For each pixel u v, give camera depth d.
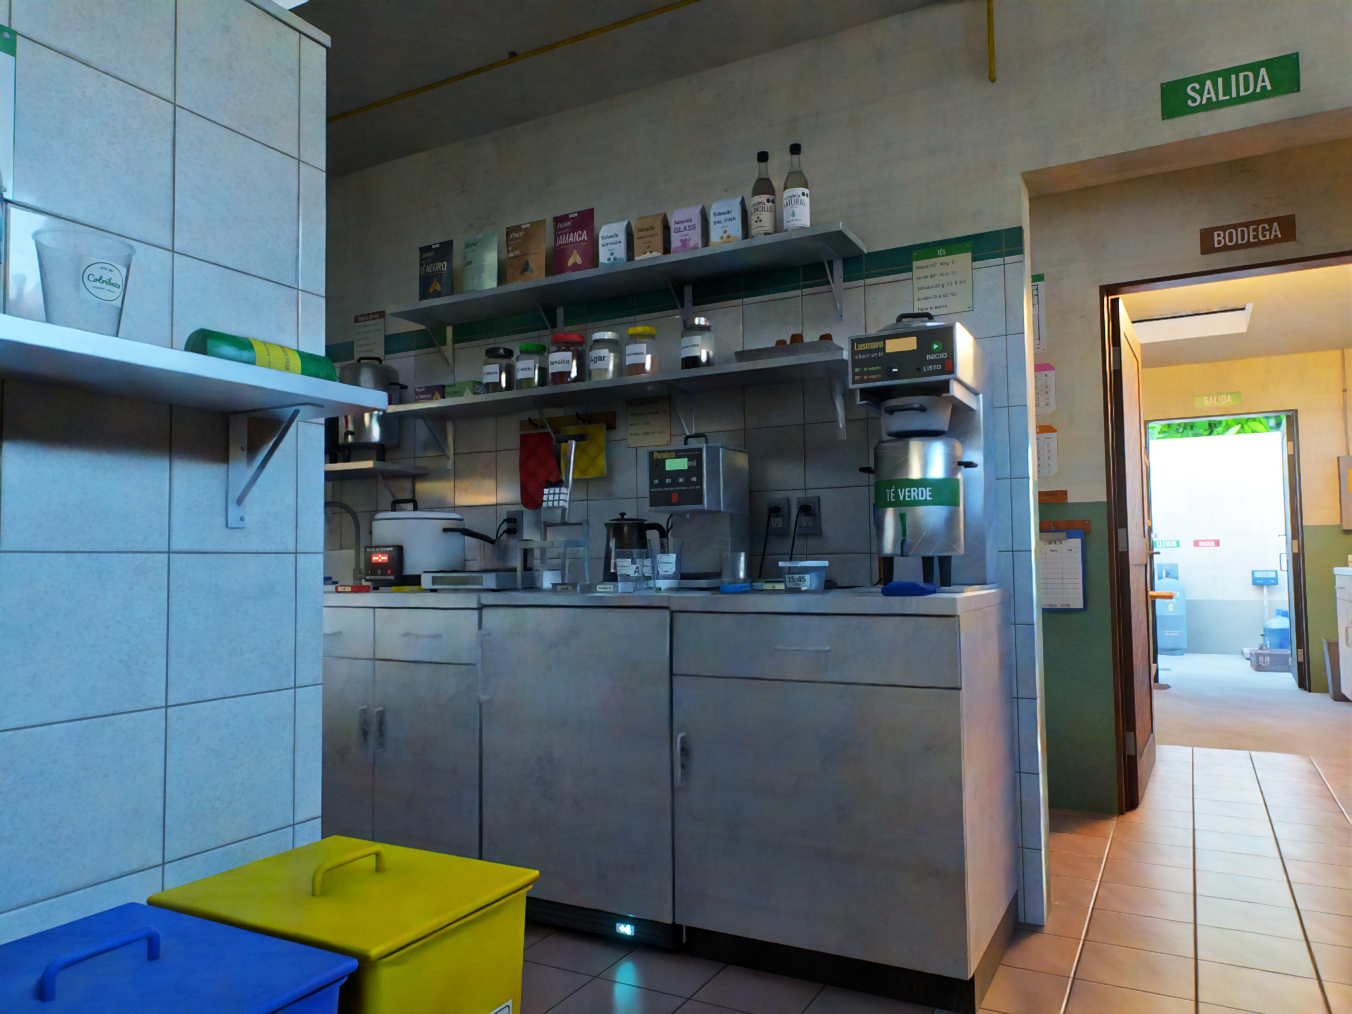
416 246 3.701
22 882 1.074
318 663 1.444
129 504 1.196
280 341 1.404
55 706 1.111
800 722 2.171
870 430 2.803
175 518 1.249
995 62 2.674
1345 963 2.282
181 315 1.267
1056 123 2.589
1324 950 2.357
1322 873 2.927
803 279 2.923
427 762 2.699
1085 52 2.562
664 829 2.326
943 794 2.012
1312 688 6.790
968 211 2.692
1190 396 7.227
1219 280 3.614
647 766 2.356
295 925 1.045
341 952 0.989
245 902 1.119
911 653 2.056
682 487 2.661
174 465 1.251
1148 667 4.438
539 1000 2.130
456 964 1.094
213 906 1.108
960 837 1.992
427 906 1.097
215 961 0.953
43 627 1.102
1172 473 9.796
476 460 3.514
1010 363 2.621
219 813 1.290
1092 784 3.664
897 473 2.308
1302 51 2.326
